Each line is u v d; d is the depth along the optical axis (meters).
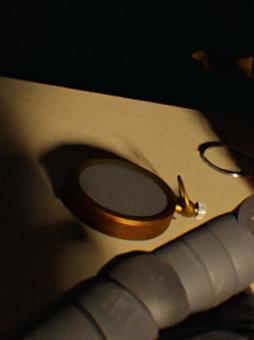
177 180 0.354
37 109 0.412
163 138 0.419
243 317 0.175
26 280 0.288
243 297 0.188
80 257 0.309
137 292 0.163
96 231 0.328
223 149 0.426
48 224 0.323
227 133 0.445
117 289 0.161
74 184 0.330
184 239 0.177
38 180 0.351
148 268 0.166
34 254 0.303
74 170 0.340
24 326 0.153
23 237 0.311
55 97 0.430
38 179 0.352
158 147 0.409
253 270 0.180
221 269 0.174
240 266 0.177
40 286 0.287
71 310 0.155
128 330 0.154
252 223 0.183
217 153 0.420
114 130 0.413
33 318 0.155
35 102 0.418
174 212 0.338
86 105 0.431
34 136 0.385
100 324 0.152
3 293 0.278
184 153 0.410
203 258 0.174
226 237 0.178
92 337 0.149
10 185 0.341
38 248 0.307
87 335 0.149
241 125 0.459
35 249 0.306
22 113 0.403
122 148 0.398
